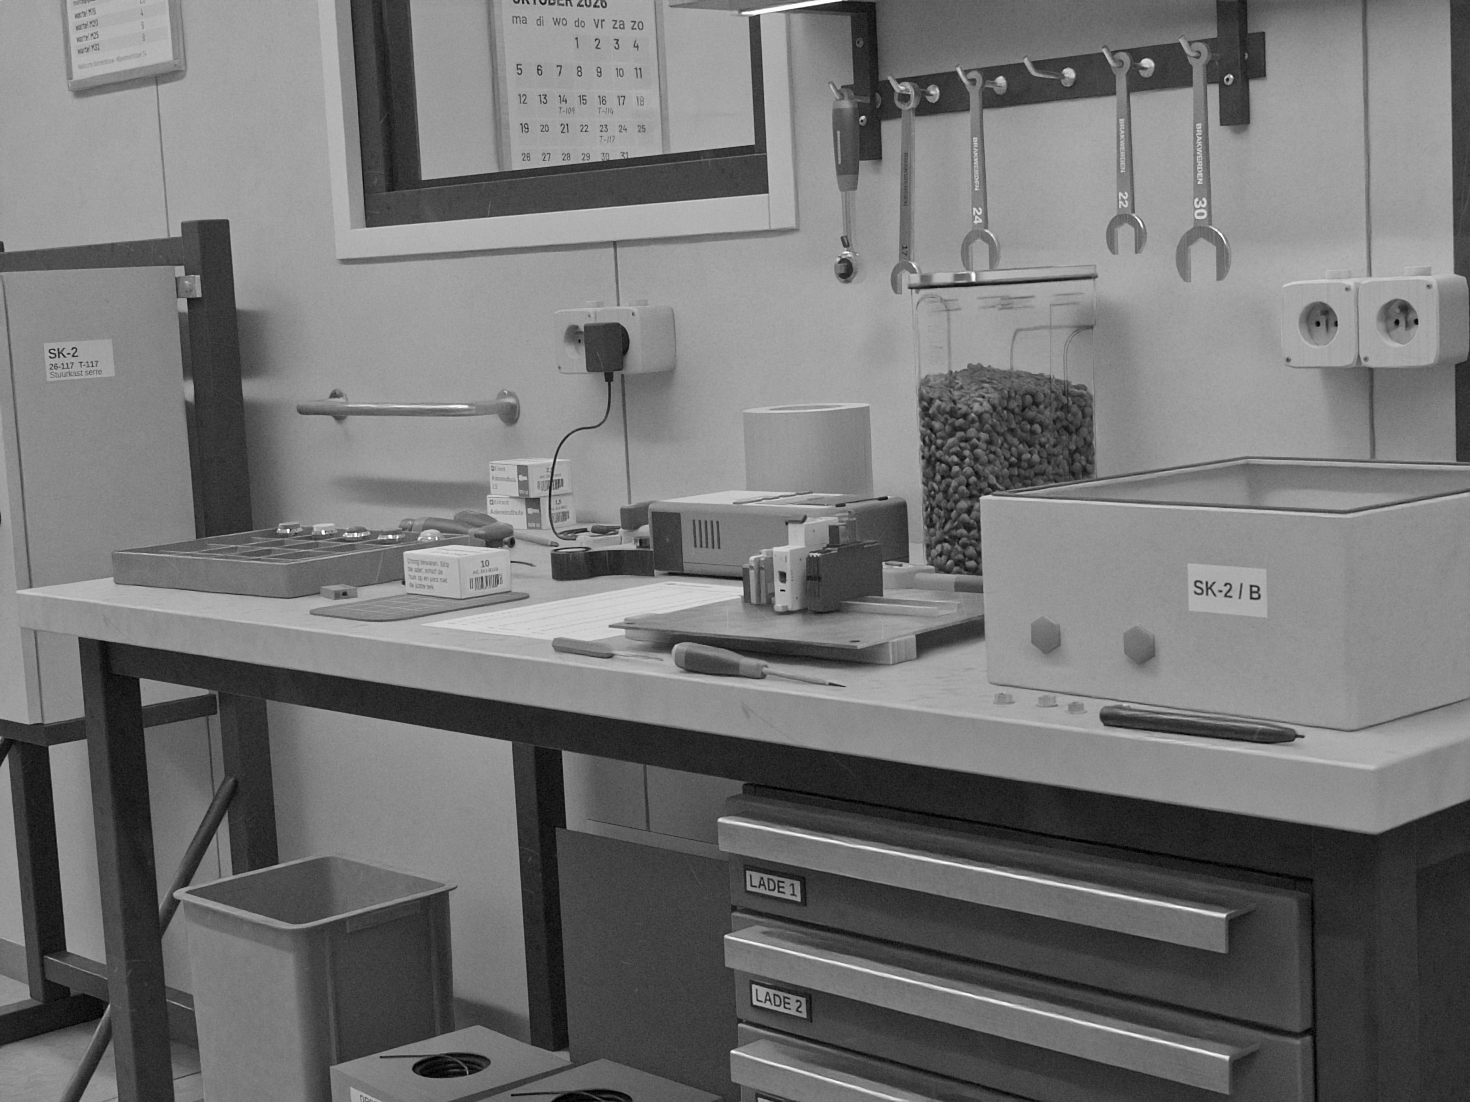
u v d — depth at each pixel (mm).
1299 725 1431
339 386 3209
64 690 3159
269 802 3329
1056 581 1564
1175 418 2224
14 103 3765
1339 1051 1408
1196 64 2104
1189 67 2159
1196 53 2096
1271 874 1442
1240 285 2154
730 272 2633
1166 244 2207
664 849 2586
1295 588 1419
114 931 2497
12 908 4123
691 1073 2600
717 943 2543
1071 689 1565
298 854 3429
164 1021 2523
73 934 3969
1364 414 2078
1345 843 1387
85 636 2360
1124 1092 1518
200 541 2546
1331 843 1394
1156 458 2246
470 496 3028
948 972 1610
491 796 3074
